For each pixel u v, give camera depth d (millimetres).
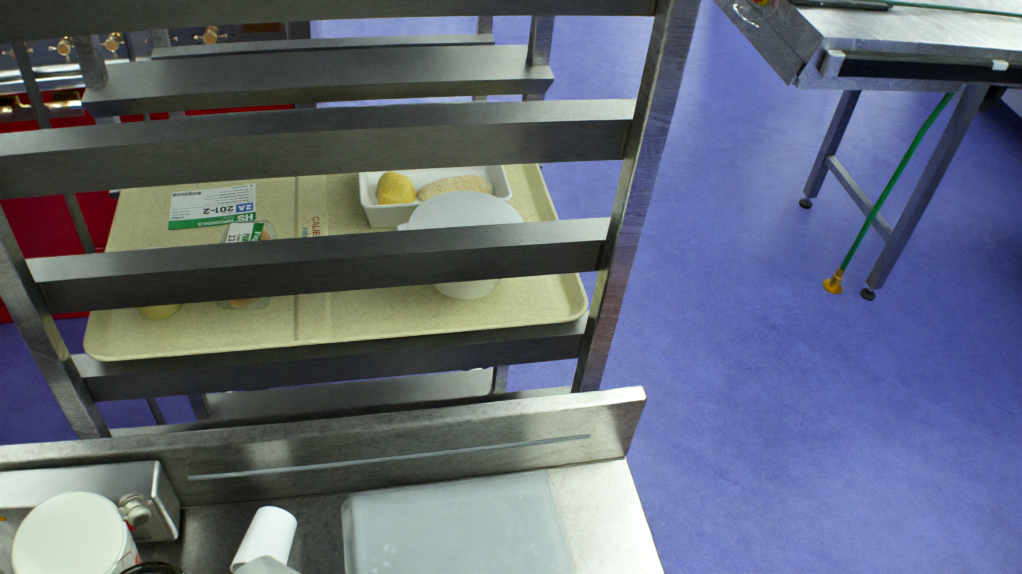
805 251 2440
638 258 2343
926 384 2074
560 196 2526
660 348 2091
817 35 1555
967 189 2811
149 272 648
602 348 809
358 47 1233
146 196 918
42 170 553
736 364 2072
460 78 918
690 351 2092
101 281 643
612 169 2659
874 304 2291
